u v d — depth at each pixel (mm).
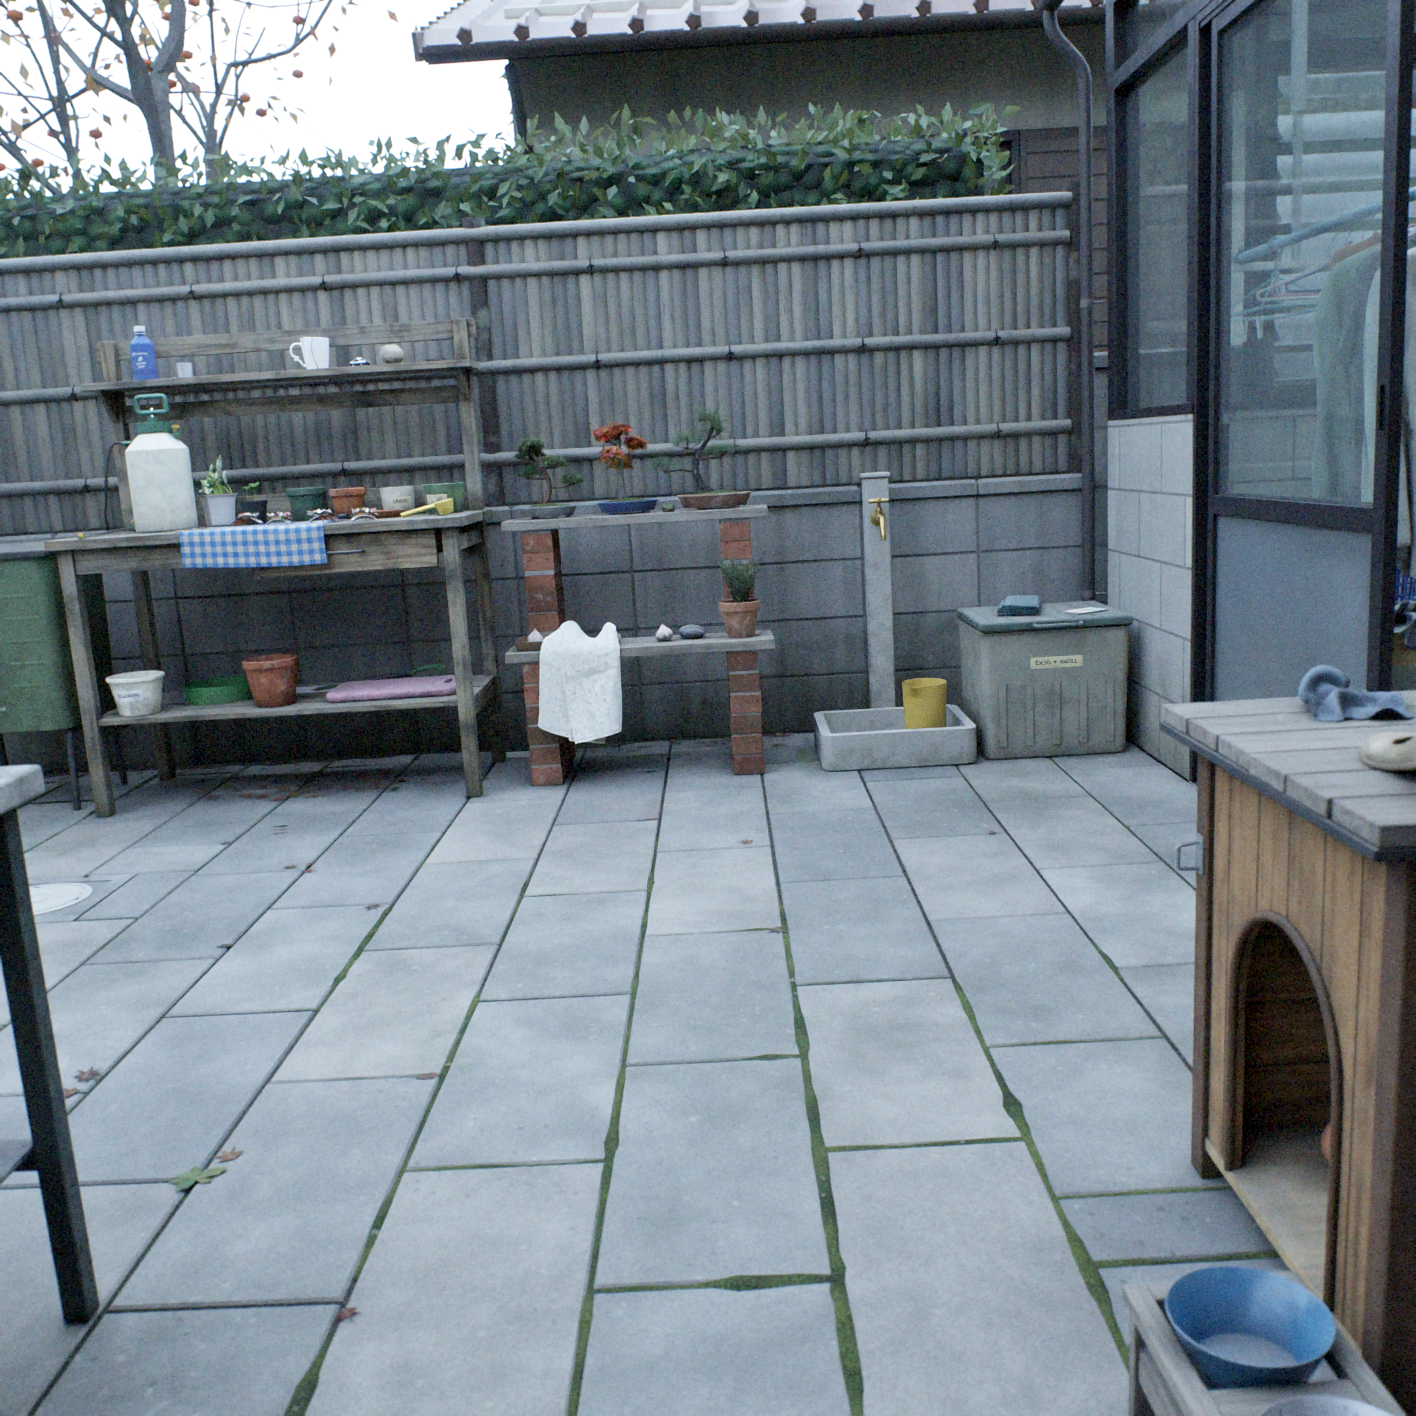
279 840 3661
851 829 3450
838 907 2865
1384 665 2613
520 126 6381
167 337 4453
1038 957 2523
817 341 4436
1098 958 2501
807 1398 1382
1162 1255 1586
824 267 4398
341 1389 1434
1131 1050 2120
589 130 6640
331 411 4498
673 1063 2178
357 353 4459
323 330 4233
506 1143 1944
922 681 4227
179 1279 1650
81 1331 1558
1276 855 1461
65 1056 2329
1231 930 1608
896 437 4488
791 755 4328
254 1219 1777
